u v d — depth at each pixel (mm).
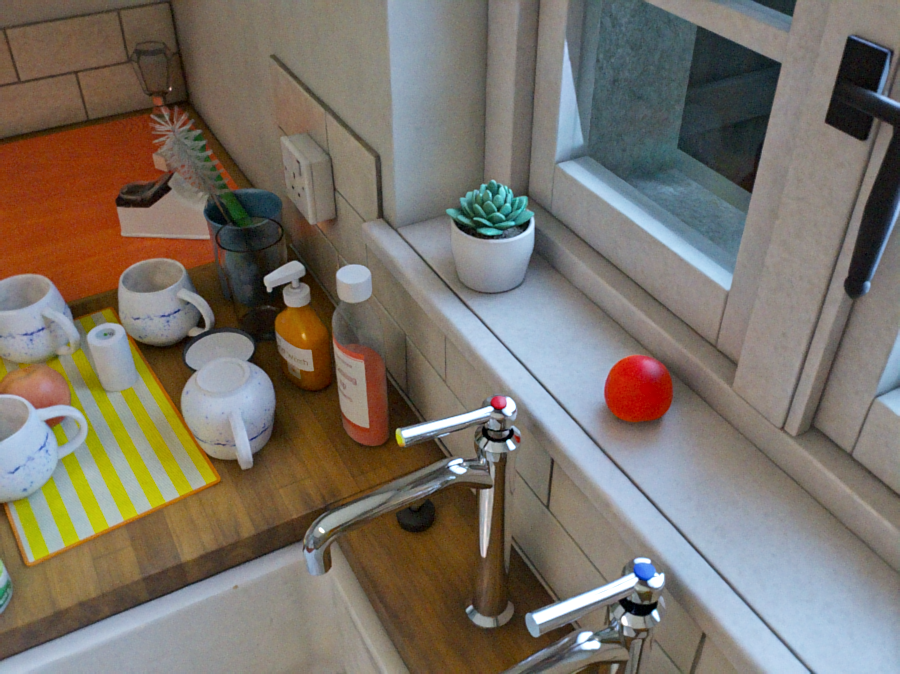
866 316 607
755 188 665
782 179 638
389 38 850
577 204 888
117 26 1648
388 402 1089
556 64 847
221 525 938
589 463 701
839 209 571
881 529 621
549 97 875
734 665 583
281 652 1031
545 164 919
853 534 645
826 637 578
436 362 968
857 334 619
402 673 849
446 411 986
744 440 720
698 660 666
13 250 1357
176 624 915
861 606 596
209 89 1602
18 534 924
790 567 622
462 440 969
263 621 983
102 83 1692
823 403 668
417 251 943
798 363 646
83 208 1456
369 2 860
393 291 1023
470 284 879
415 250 947
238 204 1225
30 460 924
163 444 1028
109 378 1084
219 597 926
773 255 636
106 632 884
